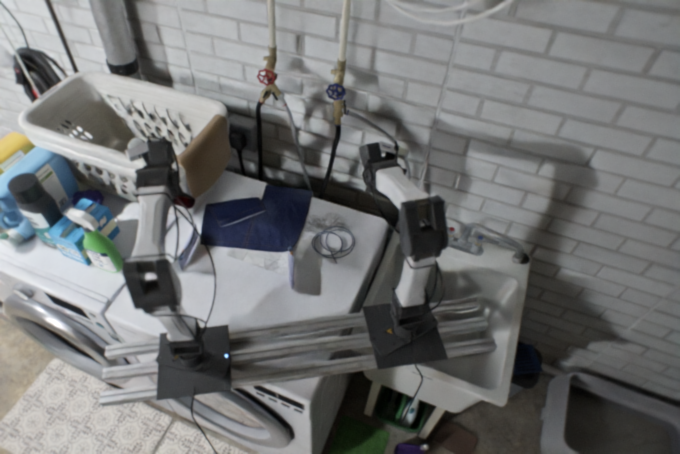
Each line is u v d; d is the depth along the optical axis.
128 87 1.654
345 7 1.249
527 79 1.255
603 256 1.586
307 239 1.574
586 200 1.452
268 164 1.949
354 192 1.857
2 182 1.445
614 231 1.494
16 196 1.363
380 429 2.127
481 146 1.463
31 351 2.391
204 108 1.572
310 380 1.268
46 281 1.480
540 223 1.592
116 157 1.389
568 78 1.205
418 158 1.601
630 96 1.177
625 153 1.295
